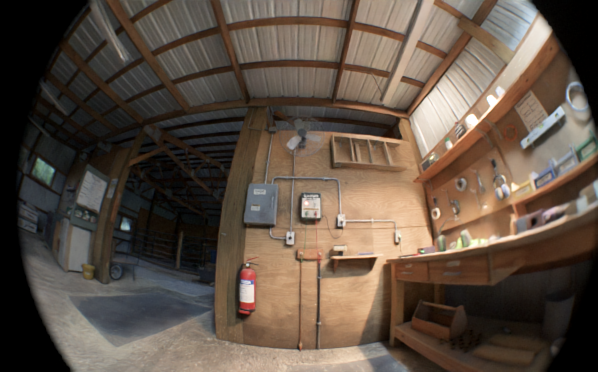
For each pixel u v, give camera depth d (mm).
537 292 327
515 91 422
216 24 1031
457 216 1244
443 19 761
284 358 1038
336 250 1477
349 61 1649
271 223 1546
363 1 863
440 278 767
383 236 1642
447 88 1364
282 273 1480
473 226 1046
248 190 1649
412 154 2053
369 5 901
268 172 1843
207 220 8851
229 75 1800
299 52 1555
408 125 2264
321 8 1004
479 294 922
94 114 1326
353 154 1836
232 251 1521
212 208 8611
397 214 1734
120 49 563
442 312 1146
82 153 2236
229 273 1445
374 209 1744
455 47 973
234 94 2180
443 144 1443
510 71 430
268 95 2295
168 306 1572
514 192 535
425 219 1724
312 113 2820
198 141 3847
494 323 527
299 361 1003
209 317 1679
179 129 2996
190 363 661
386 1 806
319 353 1138
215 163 5428
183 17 805
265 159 1902
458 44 911
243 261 1498
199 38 1114
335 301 1401
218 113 2630
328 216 1697
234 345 1133
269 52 1531
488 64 686
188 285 3143
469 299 1025
